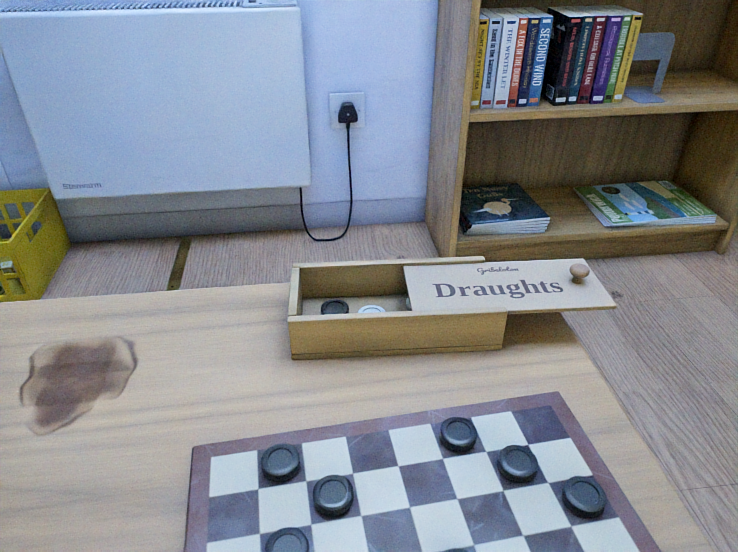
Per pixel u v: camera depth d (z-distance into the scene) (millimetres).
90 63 1176
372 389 468
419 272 538
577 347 510
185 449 418
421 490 379
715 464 925
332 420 441
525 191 1561
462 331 491
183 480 396
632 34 1141
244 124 1287
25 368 489
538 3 1303
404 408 451
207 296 576
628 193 1514
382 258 1445
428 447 408
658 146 1553
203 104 1251
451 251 1348
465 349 504
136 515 374
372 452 404
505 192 1478
